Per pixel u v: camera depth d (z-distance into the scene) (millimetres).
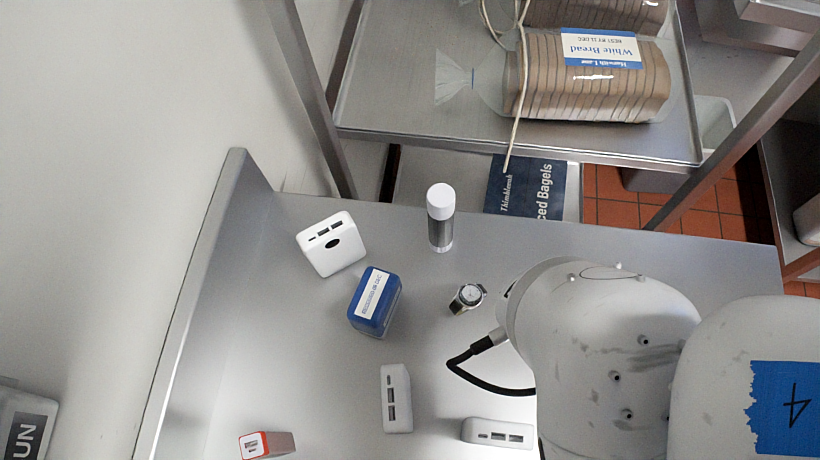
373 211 598
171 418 418
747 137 554
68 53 288
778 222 1362
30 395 231
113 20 325
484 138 709
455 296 512
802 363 112
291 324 540
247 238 547
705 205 1610
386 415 411
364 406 504
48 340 300
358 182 1204
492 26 804
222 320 505
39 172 280
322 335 535
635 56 627
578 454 206
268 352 527
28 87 260
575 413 200
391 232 586
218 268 486
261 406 503
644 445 195
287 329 538
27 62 256
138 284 399
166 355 427
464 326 538
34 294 285
